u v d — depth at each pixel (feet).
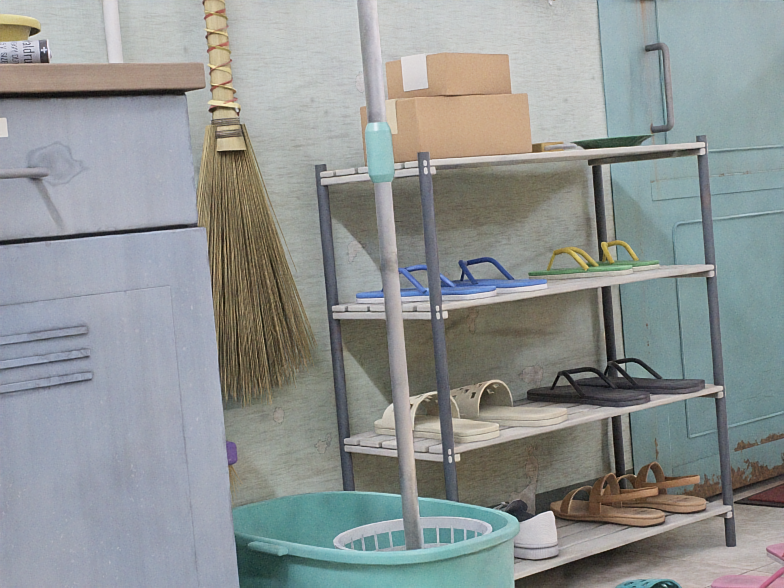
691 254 10.151
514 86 9.063
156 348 5.612
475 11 8.861
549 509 9.223
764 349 10.665
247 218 7.614
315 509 7.362
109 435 5.481
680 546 9.037
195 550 5.720
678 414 10.048
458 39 8.771
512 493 9.020
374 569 6.030
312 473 8.056
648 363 9.815
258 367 7.668
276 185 7.921
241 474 7.761
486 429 7.620
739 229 10.493
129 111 5.553
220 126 7.511
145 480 5.576
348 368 8.221
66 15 7.141
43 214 5.326
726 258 10.396
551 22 9.275
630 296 9.707
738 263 10.482
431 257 7.404
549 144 8.421
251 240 7.644
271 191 7.900
